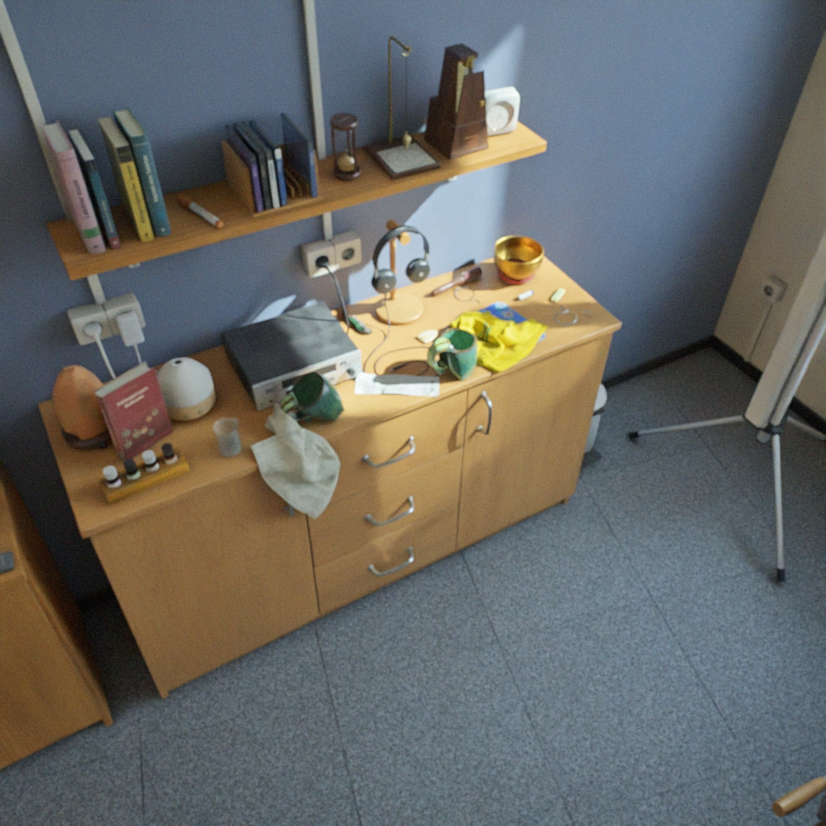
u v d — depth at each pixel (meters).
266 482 1.836
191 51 1.569
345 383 1.951
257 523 1.913
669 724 2.188
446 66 1.767
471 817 2.014
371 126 1.869
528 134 1.938
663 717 2.201
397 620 2.389
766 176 2.774
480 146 1.864
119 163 1.475
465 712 2.198
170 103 1.610
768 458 2.872
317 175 1.689
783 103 2.573
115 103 1.559
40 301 1.735
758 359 3.114
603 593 2.467
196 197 1.711
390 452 2.001
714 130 2.488
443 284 2.213
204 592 1.977
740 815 2.033
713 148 2.540
